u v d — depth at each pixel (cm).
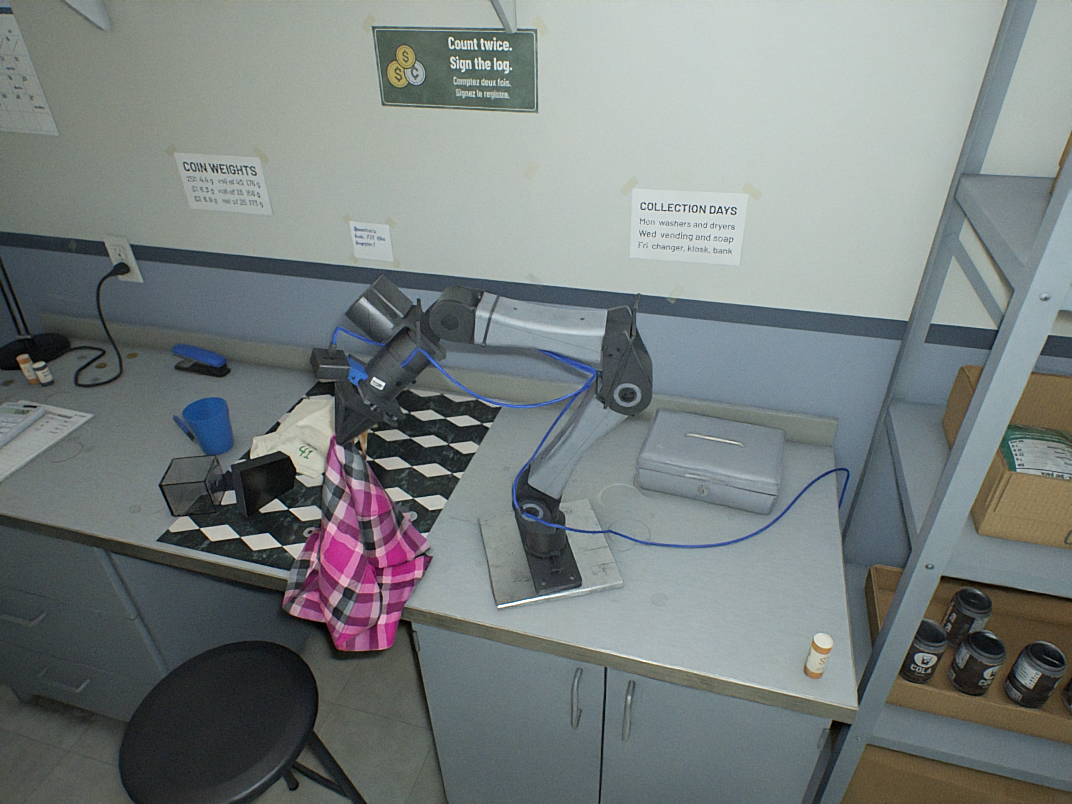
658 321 135.4
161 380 165.0
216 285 162.3
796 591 107.9
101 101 143.3
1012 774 117.0
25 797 171.1
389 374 94.3
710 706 104.2
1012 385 80.4
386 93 125.3
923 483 110.1
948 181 108.1
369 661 200.8
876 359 127.2
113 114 144.3
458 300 89.8
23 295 183.1
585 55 112.7
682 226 123.6
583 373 147.0
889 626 107.1
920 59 100.5
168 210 154.1
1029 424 118.7
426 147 129.0
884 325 123.3
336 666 199.7
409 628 210.1
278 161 139.4
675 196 121.1
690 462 122.0
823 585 108.8
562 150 122.2
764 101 109.1
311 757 177.7
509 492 128.7
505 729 124.6
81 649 157.3
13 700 193.3
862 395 131.9
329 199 141.0
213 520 124.3
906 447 117.8
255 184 143.9
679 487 125.0
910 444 118.4
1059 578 93.6
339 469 100.5
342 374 91.5
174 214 154.2
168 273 164.4
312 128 133.4
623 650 99.9
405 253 143.0
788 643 100.1
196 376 166.1
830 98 106.3
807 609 105.0
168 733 118.6
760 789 112.5
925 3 96.8
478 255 138.5
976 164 105.4
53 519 125.8
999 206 93.5
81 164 153.8
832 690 93.8
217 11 125.9
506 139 124.0
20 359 161.1
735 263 124.5
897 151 107.8
